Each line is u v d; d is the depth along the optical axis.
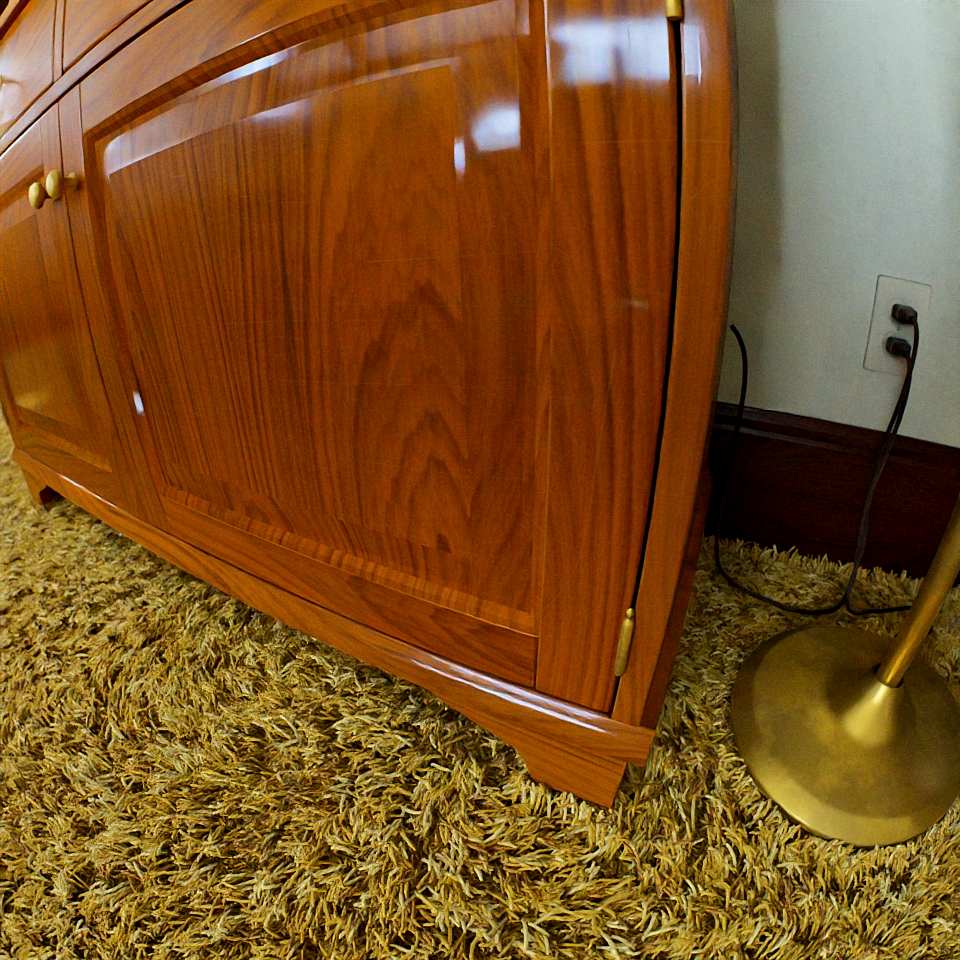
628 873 0.323
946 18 0.273
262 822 0.364
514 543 0.313
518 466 0.289
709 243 0.189
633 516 0.257
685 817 0.353
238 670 0.522
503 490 0.298
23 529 0.773
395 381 0.297
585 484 0.263
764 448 0.607
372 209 0.257
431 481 0.315
